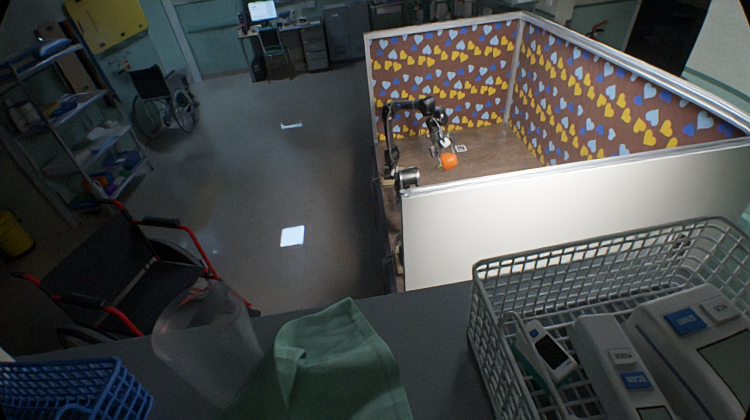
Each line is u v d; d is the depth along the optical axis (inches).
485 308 12.50
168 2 219.80
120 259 72.56
